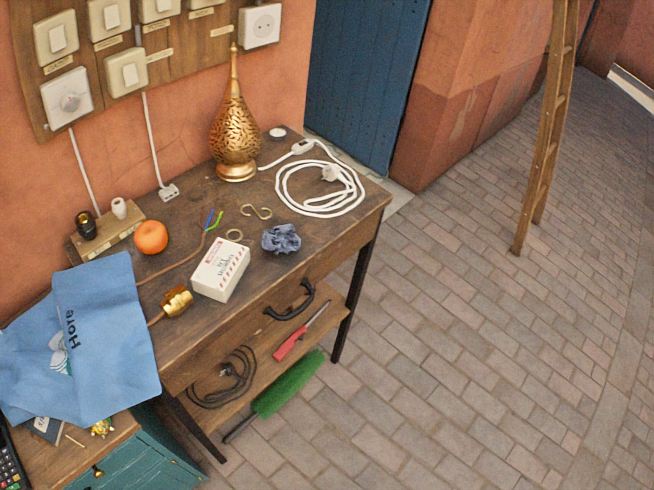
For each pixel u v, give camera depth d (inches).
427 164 79.51
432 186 88.62
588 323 68.34
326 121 90.74
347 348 59.80
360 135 85.42
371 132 82.65
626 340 66.30
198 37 23.81
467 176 93.38
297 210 30.07
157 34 21.10
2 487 13.12
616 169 114.22
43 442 17.56
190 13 21.91
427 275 71.39
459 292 69.68
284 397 51.68
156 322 22.48
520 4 66.90
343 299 46.79
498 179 94.85
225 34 25.41
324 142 94.02
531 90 131.16
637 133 146.81
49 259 24.48
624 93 191.65
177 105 27.04
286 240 27.43
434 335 63.20
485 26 60.51
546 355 62.58
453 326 64.85
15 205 19.65
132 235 26.56
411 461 48.90
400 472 47.79
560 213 90.14
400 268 71.53
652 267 83.10
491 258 76.31
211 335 22.98
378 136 81.84
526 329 65.89
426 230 78.82
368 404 54.14
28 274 23.20
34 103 16.74
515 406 55.72
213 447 37.80
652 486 43.70
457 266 73.71
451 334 63.64
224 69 28.36
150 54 21.72
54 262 25.06
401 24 62.89
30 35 13.75
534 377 59.63
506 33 70.54
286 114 37.78
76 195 23.97
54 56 15.30
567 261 79.13
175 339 21.99
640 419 54.06
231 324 24.23
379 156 84.70
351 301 44.63
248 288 25.18
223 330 23.83
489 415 54.45
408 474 47.59
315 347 59.17
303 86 37.01
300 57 33.99
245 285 25.29
